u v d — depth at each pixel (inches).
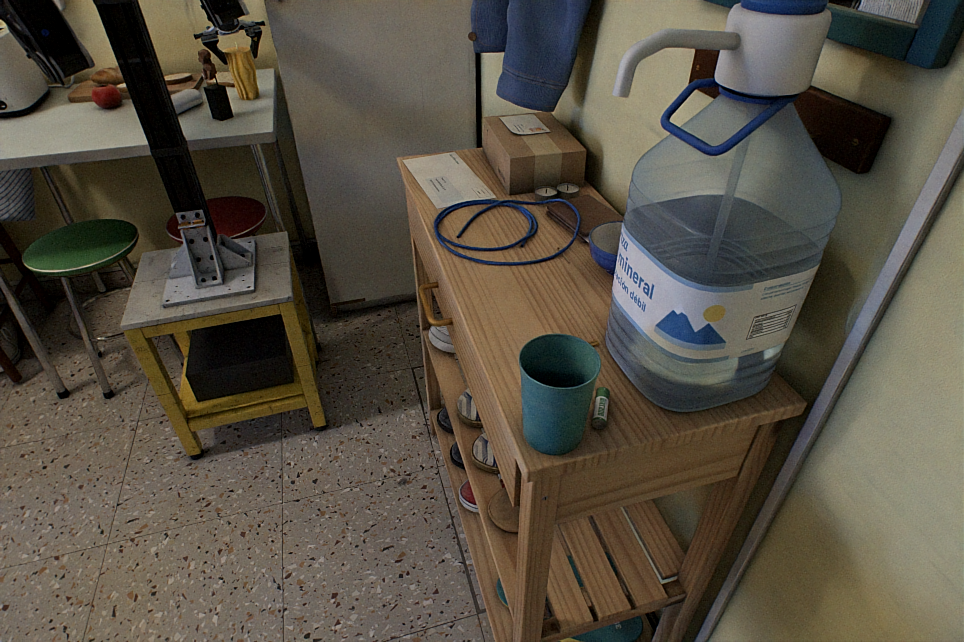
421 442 62.60
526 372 21.81
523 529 25.90
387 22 59.04
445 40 61.62
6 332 74.04
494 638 42.95
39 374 71.46
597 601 33.87
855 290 21.59
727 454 26.09
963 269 17.65
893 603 22.44
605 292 30.47
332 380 70.28
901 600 22.05
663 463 25.01
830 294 22.75
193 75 69.37
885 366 20.91
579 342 21.45
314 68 59.72
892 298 20.16
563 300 29.93
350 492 57.64
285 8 55.84
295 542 53.39
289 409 60.67
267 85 68.08
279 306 52.85
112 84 66.08
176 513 55.88
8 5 40.41
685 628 38.01
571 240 33.83
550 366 22.45
